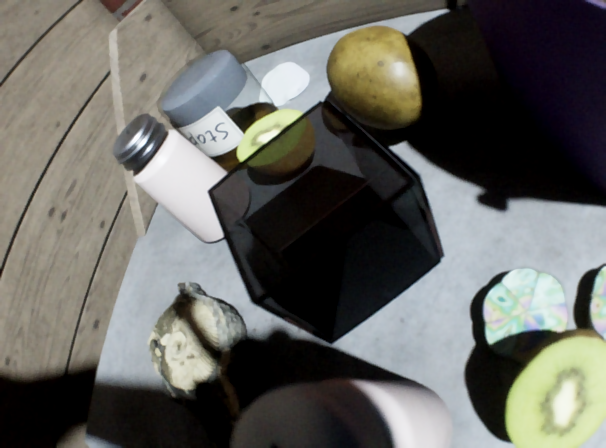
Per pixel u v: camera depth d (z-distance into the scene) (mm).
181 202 233
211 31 386
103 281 387
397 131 242
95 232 383
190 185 229
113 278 401
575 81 96
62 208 342
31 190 303
